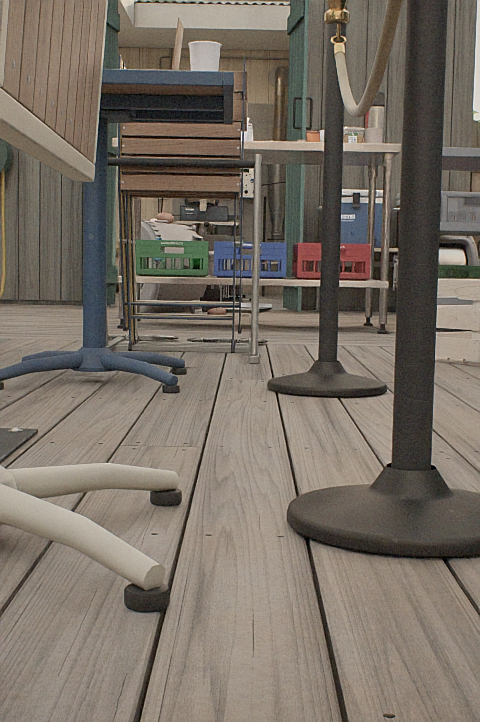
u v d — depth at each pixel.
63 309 6.699
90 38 1.349
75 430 2.012
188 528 1.292
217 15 9.222
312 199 7.189
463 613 0.997
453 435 2.043
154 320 5.693
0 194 7.203
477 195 5.140
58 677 0.826
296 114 6.779
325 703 0.786
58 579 1.077
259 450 1.835
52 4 1.043
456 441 1.974
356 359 3.660
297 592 1.050
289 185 7.027
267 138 10.198
